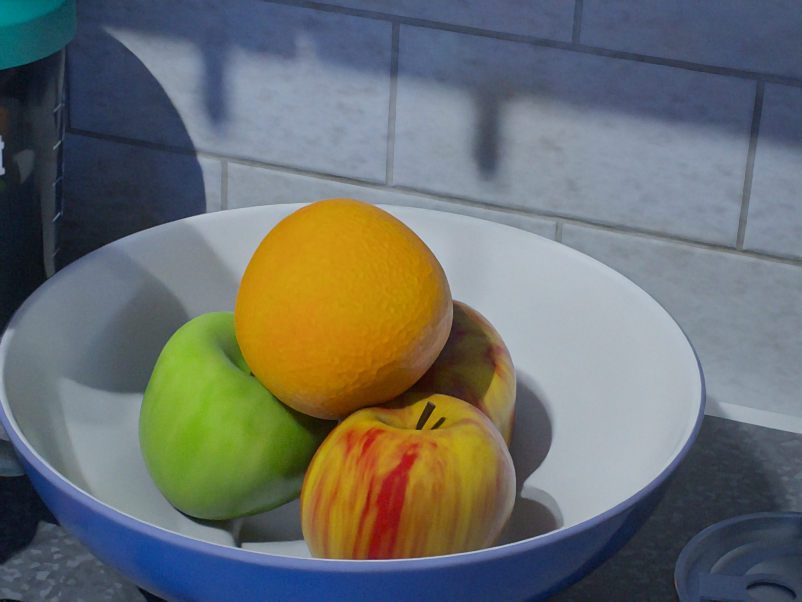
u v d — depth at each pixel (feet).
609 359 2.558
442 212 2.704
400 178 2.834
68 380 2.484
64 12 2.597
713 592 1.870
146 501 2.423
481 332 2.440
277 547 2.467
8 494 2.586
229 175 2.919
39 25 2.553
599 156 2.725
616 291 2.564
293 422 2.363
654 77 2.652
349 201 2.302
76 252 3.063
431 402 2.254
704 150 2.674
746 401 2.817
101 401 2.513
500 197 2.799
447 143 2.788
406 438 2.183
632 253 2.773
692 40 2.613
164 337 2.625
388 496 2.169
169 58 2.866
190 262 2.657
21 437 2.180
